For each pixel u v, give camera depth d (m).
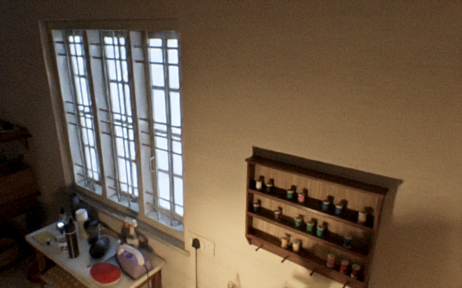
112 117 2.288
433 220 1.105
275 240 1.503
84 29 2.059
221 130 1.547
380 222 1.212
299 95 1.268
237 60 1.394
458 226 1.066
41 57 2.364
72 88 2.356
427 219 1.115
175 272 2.072
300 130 1.303
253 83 1.376
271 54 1.294
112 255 2.121
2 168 2.878
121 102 2.203
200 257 1.886
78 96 2.489
